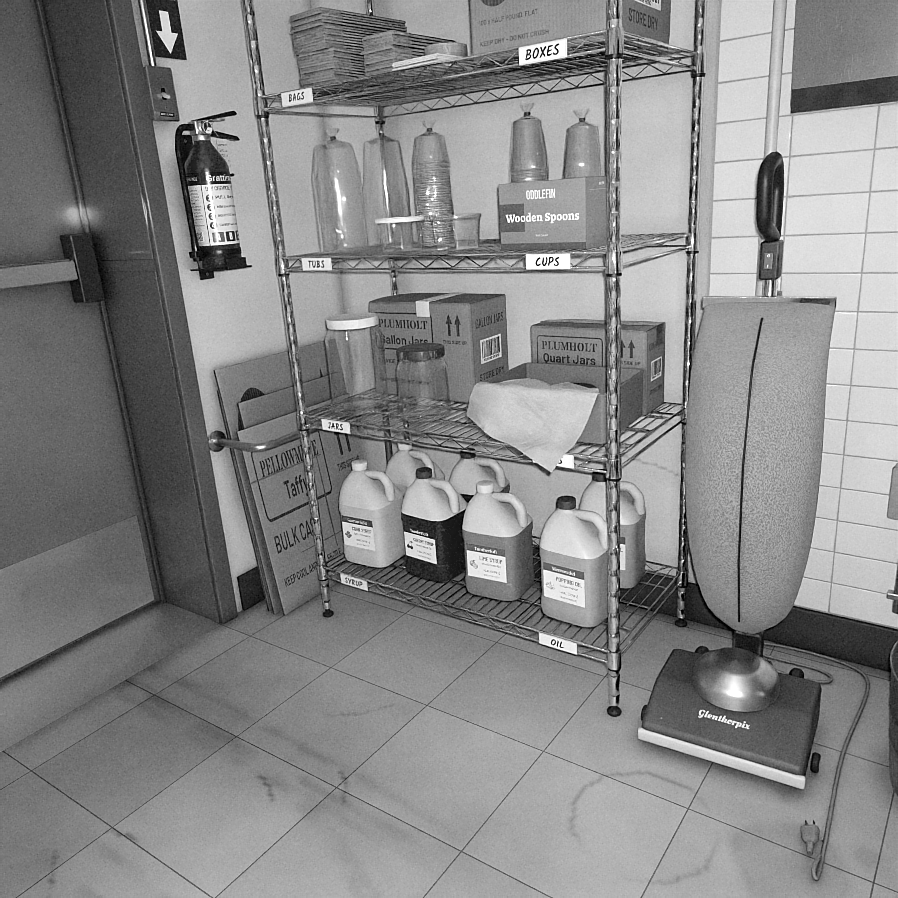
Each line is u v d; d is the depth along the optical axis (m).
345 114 2.031
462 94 1.983
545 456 1.615
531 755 1.621
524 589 1.926
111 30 1.751
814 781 1.501
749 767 1.503
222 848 1.442
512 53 1.472
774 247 1.429
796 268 1.672
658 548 2.073
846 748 1.573
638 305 1.908
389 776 1.590
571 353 1.871
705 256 1.782
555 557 1.755
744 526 1.488
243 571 2.276
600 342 1.819
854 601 1.809
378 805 1.517
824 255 1.634
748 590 1.543
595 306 1.974
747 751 1.509
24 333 1.934
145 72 1.803
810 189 1.614
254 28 1.756
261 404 2.192
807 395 1.396
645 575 2.107
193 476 2.085
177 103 1.910
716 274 1.773
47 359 1.988
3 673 2.001
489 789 1.537
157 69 1.817
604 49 1.318
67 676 2.014
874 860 1.324
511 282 2.095
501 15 1.511
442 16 1.985
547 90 1.883
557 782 1.542
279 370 2.256
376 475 2.100
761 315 1.451
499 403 1.714
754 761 1.500
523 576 1.917
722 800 1.471
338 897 1.324
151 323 1.985
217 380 2.087
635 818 1.443
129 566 2.257
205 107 1.975
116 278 2.016
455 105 2.003
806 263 1.658
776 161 1.336
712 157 1.706
